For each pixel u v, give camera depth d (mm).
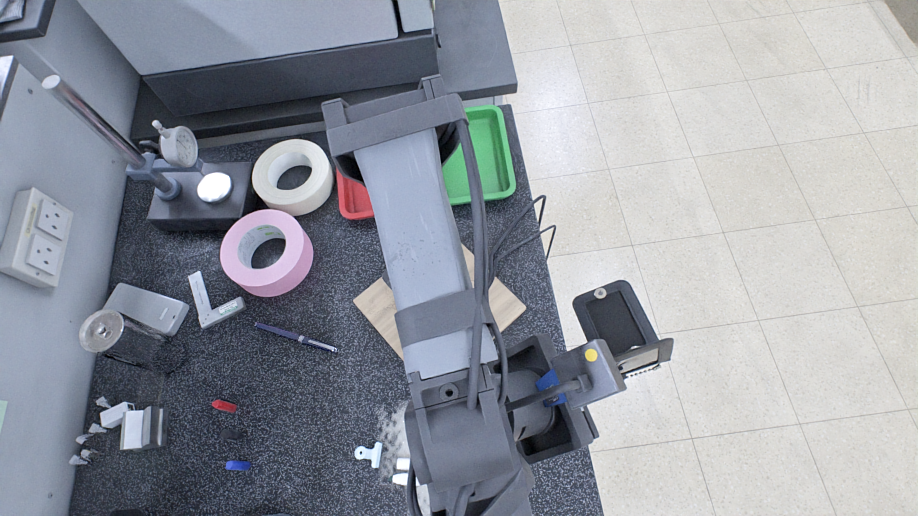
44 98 758
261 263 825
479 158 875
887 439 1365
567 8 2116
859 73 1872
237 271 768
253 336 774
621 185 1747
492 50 982
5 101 686
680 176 1746
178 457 708
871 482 1326
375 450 685
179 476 697
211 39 794
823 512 1306
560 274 1628
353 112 347
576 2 2127
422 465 304
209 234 855
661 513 1331
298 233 788
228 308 785
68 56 827
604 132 1844
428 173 341
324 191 849
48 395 690
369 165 341
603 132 1844
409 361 315
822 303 1529
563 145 1833
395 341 742
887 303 1515
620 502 1348
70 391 729
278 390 737
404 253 329
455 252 331
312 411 721
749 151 1767
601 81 1943
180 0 728
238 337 775
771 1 2051
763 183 1712
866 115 1794
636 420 1430
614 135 1835
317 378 740
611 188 1745
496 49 983
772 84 1879
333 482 680
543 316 755
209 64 838
